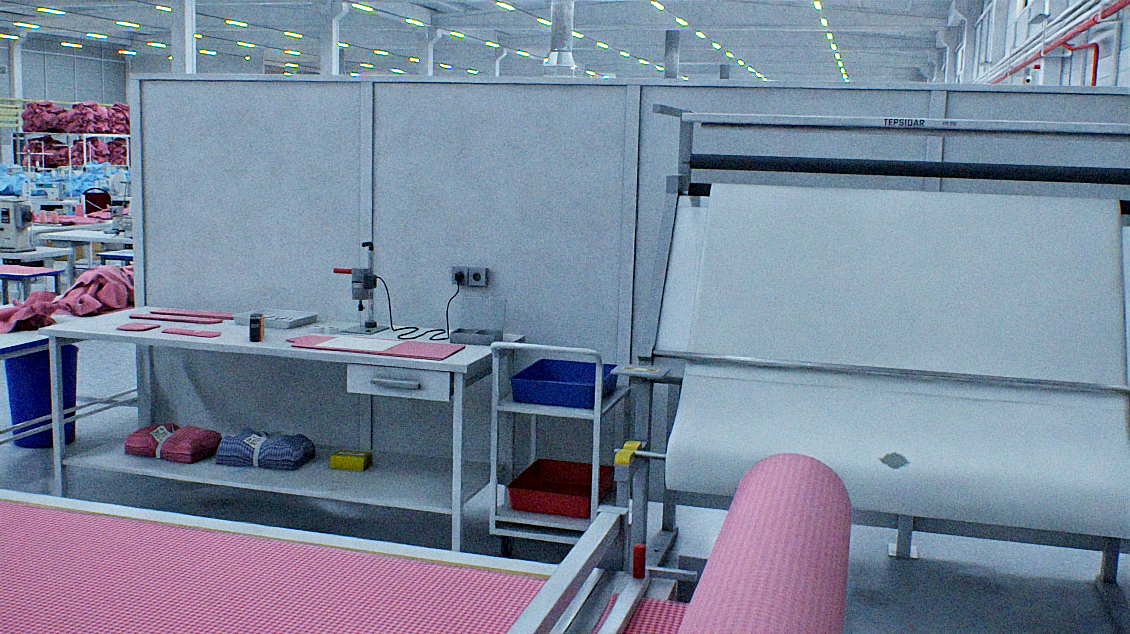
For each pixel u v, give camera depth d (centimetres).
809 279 412.7
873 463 362.9
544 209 497.3
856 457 365.8
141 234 554.5
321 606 199.0
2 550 220.0
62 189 1530.8
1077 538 454.3
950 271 402.4
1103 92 428.7
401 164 512.9
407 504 448.8
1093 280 389.4
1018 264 398.0
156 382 565.2
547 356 506.2
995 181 444.7
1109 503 342.1
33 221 900.8
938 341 391.6
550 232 498.0
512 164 498.5
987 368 383.5
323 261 530.4
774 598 133.9
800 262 416.6
